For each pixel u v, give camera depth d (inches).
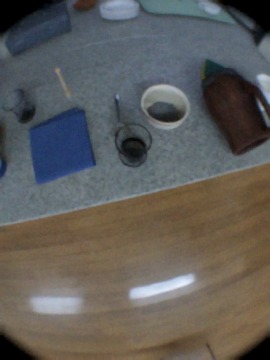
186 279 47.74
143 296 46.77
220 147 15.99
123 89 16.54
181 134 16.03
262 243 49.50
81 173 15.33
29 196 14.92
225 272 48.11
